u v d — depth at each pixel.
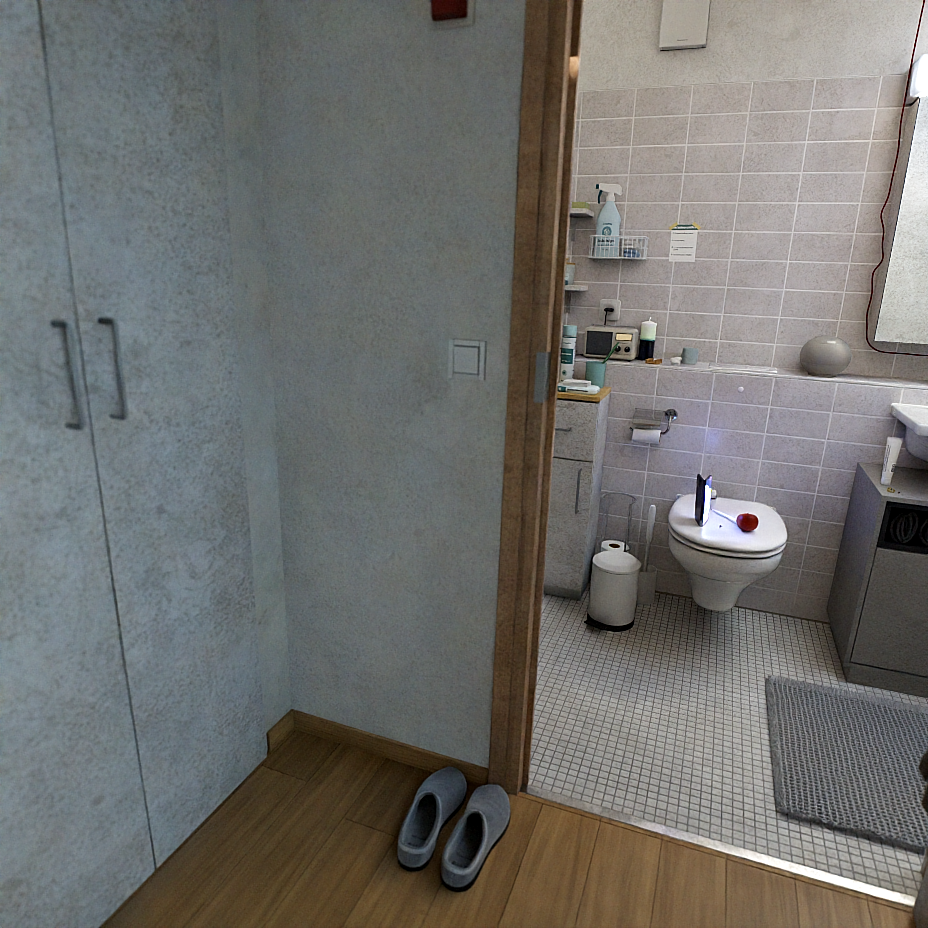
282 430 1.562
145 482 1.194
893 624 1.981
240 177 1.344
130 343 1.123
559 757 1.722
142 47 1.062
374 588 1.584
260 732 1.638
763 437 2.359
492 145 1.216
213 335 1.307
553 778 1.649
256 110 1.360
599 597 2.342
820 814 1.548
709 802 1.583
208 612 1.400
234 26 1.269
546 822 1.513
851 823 1.516
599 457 2.478
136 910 1.264
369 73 1.264
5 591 0.969
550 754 1.732
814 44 2.159
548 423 1.361
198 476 1.320
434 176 1.271
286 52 1.314
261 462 1.536
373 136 1.294
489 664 1.519
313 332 1.461
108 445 1.108
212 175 1.246
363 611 1.614
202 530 1.351
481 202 1.251
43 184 0.941
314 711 1.766
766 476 2.389
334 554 1.601
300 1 1.276
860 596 1.996
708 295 2.480
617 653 2.213
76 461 1.055
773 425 2.336
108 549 1.139
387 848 1.430
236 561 1.466
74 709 1.110
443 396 1.386
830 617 2.342
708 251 2.440
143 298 1.136
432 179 1.274
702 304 2.496
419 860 1.363
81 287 1.021
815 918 1.290
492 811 1.455
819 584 2.418
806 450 2.317
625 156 2.459
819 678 2.099
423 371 1.387
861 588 1.989
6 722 0.995
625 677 2.079
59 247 0.978
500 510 1.406
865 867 1.409
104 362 1.079
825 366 2.238
